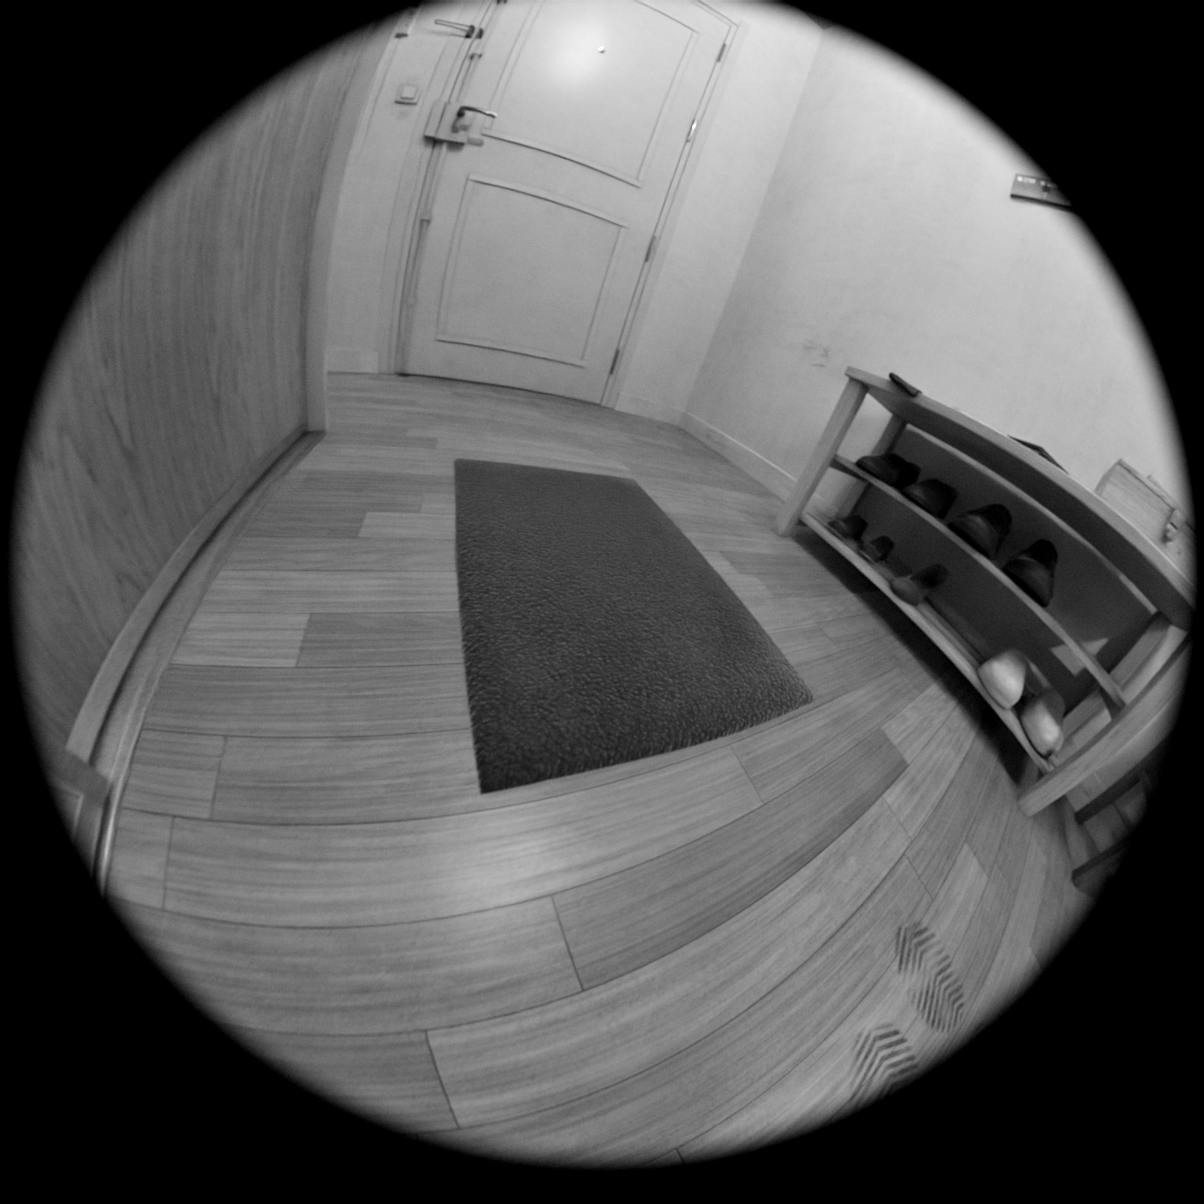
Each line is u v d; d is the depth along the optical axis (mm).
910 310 689
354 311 962
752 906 201
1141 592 241
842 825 271
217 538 309
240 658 230
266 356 370
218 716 185
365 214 749
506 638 346
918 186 505
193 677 194
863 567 692
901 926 180
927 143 395
